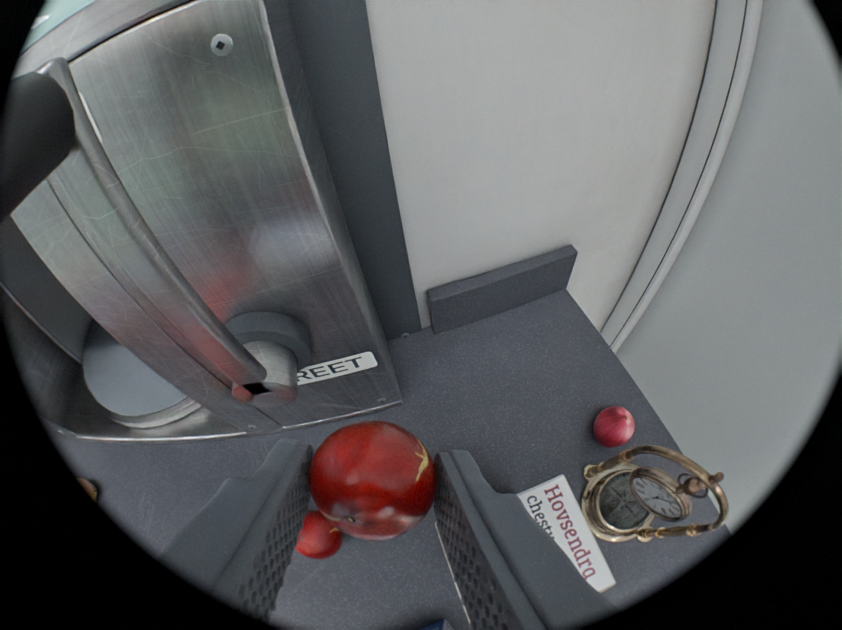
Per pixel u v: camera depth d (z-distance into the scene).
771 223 0.212
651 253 0.368
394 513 0.061
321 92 0.158
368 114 0.173
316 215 0.118
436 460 0.088
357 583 0.134
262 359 0.125
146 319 0.119
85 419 0.194
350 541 0.162
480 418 0.239
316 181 0.118
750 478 0.204
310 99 0.158
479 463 0.209
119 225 0.061
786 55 0.152
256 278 0.126
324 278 0.138
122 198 0.060
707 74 0.227
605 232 0.326
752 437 0.220
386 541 0.162
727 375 0.274
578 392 0.245
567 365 0.267
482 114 0.200
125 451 0.190
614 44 0.193
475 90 0.188
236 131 0.090
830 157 0.137
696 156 0.270
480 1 0.156
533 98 0.203
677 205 0.311
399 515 0.061
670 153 0.285
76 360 0.231
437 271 0.276
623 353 0.492
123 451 0.189
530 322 0.310
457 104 0.190
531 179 0.245
